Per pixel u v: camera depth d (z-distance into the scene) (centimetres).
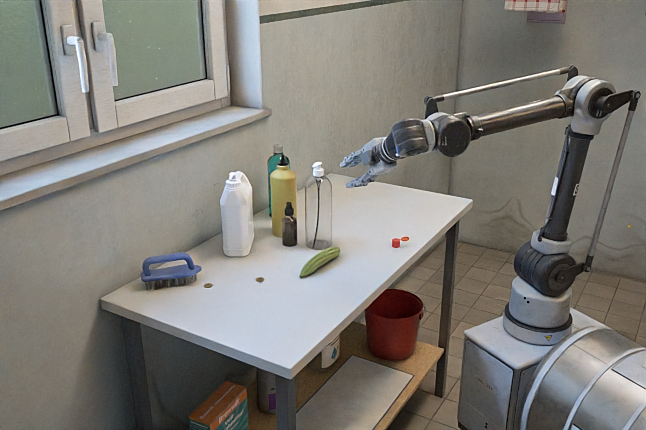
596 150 347.4
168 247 189.8
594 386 168.3
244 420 204.2
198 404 217.8
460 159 389.5
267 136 222.1
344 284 176.8
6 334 148.3
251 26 207.7
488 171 382.8
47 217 151.7
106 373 178.1
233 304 167.1
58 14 156.1
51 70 160.7
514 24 348.1
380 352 248.0
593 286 351.9
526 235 383.5
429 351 254.1
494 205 387.8
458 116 164.7
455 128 158.7
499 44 355.6
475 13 356.9
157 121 194.2
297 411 221.3
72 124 165.7
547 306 187.8
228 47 215.2
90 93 170.4
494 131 166.0
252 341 151.3
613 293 344.6
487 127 164.2
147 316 162.0
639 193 343.2
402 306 260.0
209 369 219.3
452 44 356.7
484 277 362.1
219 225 208.7
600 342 178.7
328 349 238.6
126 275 177.4
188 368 209.2
